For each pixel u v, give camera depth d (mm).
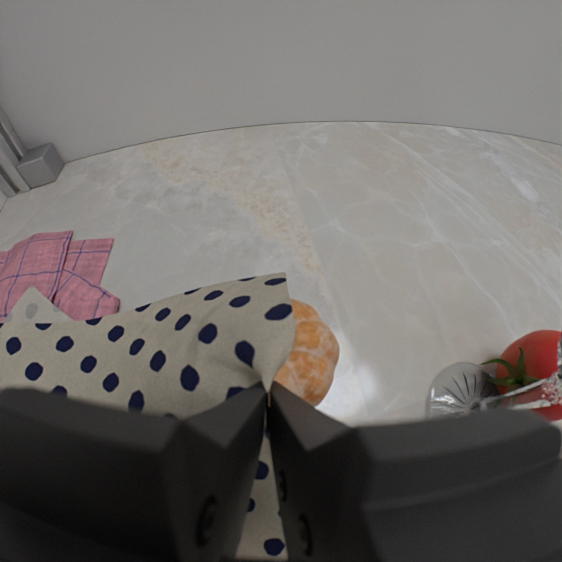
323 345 116
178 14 183
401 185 257
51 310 159
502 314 182
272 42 226
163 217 225
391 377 159
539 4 170
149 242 210
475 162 298
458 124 346
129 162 270
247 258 203
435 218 234
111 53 195
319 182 252
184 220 223
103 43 184
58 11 142
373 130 316
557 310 184
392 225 226
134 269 196
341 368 162
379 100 303
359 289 192
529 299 190
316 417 58
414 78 278
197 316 131
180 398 109
